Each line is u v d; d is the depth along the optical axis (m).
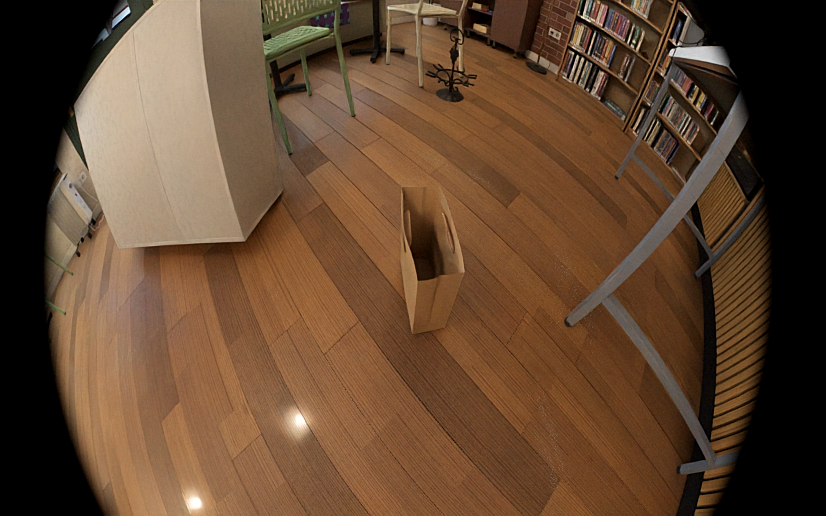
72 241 0.665
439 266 0.717
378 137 1.157
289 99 1.421
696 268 0.897
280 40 0.896
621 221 0.997
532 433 0.574
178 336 0.640
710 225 0.861
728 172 0.661
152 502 0.330
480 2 2.128
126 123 0.383
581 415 0.585
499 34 2.022
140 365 0.553
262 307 0.724
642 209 1.080
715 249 0.748
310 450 0.543
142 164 0.487
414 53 1.875
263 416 0.569
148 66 0.316
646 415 0.548
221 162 0.546
